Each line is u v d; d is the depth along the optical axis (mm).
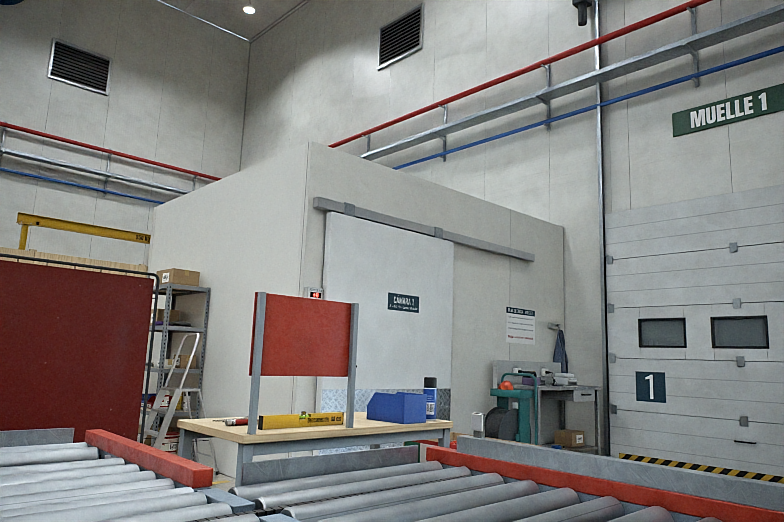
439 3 10429
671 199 6921
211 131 14758
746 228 6219
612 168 7531
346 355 2359
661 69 7237
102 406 4509
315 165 5126
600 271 7445
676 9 7028
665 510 1594
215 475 5363
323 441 2233
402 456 2200
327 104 12624
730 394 6108
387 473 2008
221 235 6156
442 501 1598
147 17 13893
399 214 5790
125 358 4666
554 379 6597
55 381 4298
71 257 6938
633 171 7317
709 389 6261
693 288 6525
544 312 7426
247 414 5268
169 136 13985
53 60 12375
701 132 6776
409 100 10655
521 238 7229
